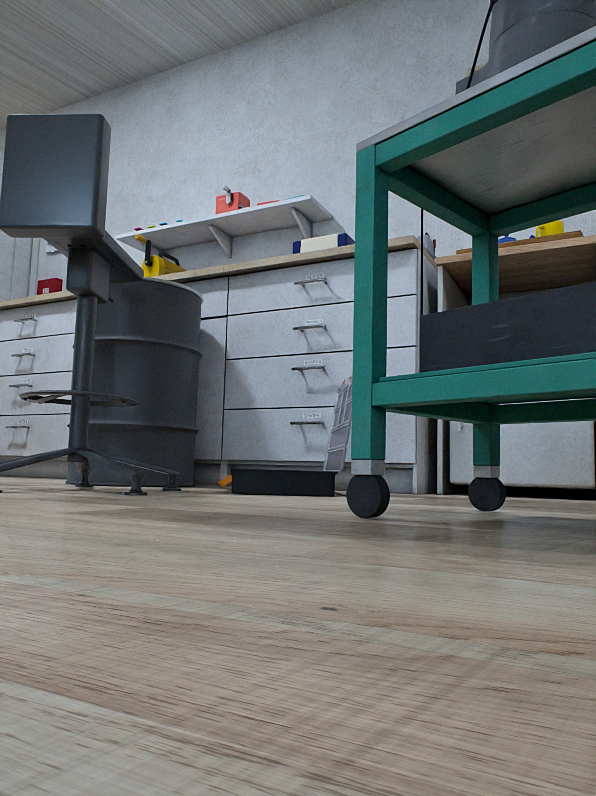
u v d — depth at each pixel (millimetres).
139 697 186
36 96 3885
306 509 1103
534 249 2031
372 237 951
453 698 193
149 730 163
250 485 1669
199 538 612
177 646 240
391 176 998
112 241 1676
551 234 2090
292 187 3091
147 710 177
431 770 146
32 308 3031
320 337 2258
